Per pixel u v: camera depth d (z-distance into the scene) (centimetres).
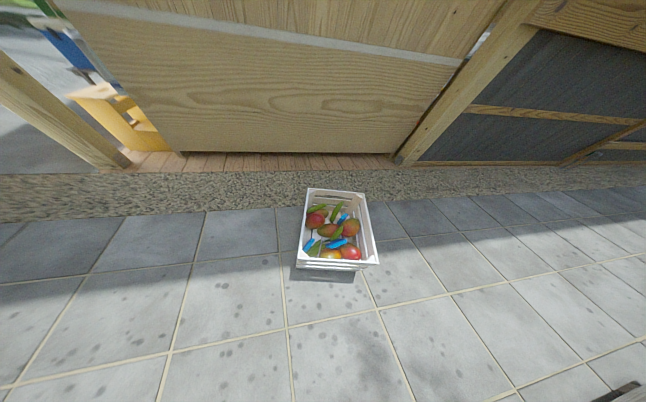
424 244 104.8
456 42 94.3
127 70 83.9
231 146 133.1
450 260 98.9
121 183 110.9
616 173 222.2
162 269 77.4
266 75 94.6
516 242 115.0
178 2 67.9
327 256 79.0
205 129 117.3
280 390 56.0
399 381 60.9
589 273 104.1
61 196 98.8
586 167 225.7
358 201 95.6
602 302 91.7
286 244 93.7
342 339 67.4
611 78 114.2
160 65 84.1
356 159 167.9
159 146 135.1
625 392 64.5
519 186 168.4
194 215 99.9
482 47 93.3
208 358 59.3
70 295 67.0
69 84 215.1
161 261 79.8
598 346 76.4
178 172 125.1
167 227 92.4
